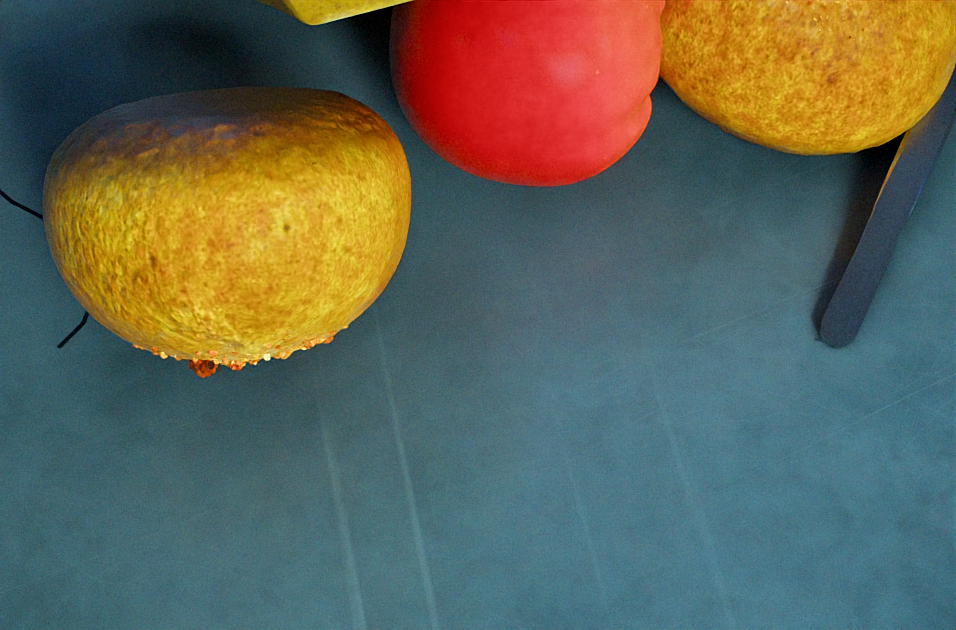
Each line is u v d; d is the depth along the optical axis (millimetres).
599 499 531
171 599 512
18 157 585
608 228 578
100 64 604
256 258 493
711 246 576
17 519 523
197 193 490
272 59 607
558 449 539
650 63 549
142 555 519
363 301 518
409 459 536
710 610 515
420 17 546
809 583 520
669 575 520
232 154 493
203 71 604
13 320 555
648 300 565
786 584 520
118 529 522
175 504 527
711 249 575
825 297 568
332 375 549
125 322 508
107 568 516
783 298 567
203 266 492
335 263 502
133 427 538
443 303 563
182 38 611
